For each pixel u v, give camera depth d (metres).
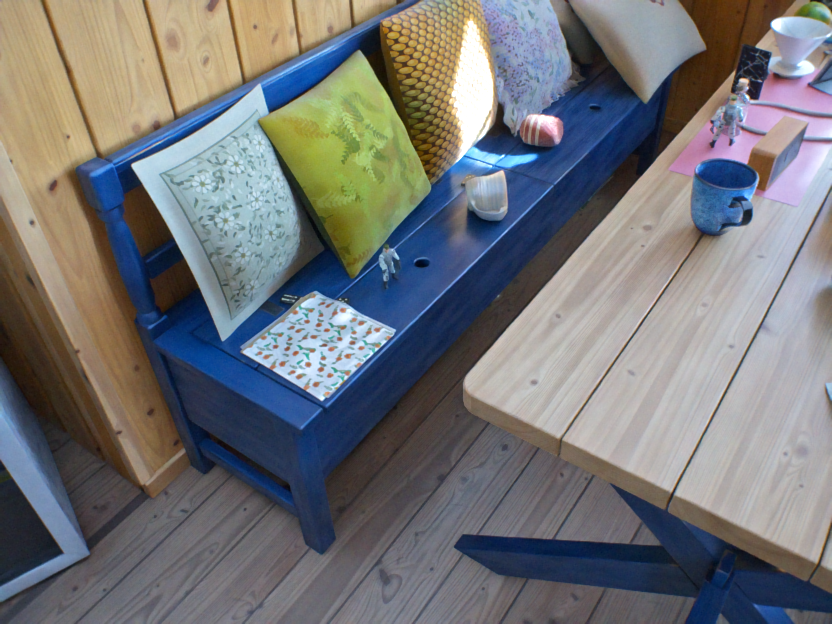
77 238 1.294
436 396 1.896
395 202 1.603
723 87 1.502
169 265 1.424
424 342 1.628
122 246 1.307
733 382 0.899
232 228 1.346
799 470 0.799
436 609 1.470
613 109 2.086
